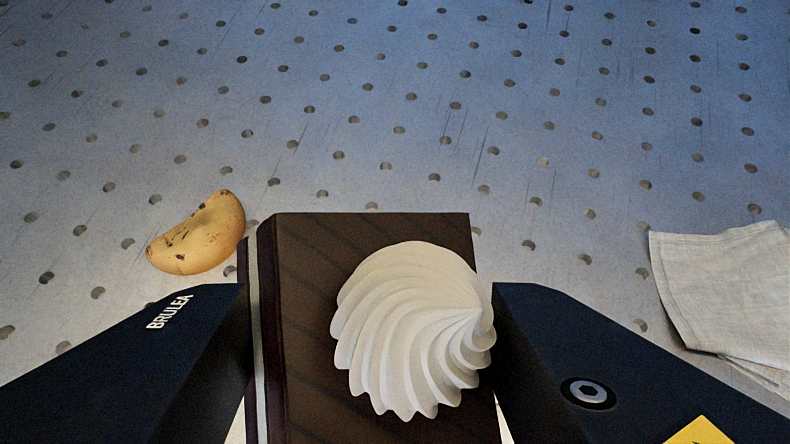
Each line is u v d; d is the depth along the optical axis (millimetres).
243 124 532
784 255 429
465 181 498
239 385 113
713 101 555
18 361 406
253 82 563
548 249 461
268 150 515
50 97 549
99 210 478
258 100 550
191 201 484
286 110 543
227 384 104
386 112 543
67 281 441
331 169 504
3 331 423
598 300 436
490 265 452
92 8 623
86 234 464
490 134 529
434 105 549
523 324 100
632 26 616
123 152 512
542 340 94
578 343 93
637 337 96
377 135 527
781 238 438
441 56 587
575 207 484
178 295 111
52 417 71
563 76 572
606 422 71
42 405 74
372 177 500
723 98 557
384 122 536
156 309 104
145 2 631
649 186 502
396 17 620
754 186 498
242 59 588
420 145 521
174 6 627
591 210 484
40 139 520
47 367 84
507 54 589
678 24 618
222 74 569
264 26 610
